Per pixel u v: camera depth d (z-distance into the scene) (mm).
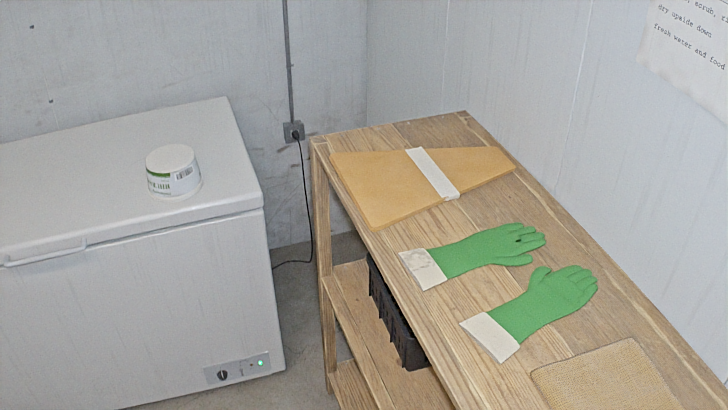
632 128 996
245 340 1993
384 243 1160
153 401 2027
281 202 2630
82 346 1758
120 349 1821
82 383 1854
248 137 2379
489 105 1487
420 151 1404
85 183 1695
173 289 1751
